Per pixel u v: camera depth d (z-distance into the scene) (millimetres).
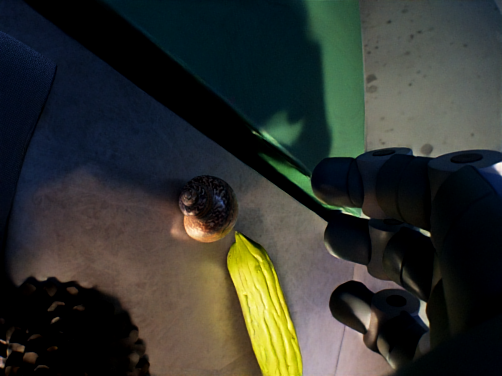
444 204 66
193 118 295
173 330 191
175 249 208
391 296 131
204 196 199
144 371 165
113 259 175
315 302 315
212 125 298
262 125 273
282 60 320
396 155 111
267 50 304
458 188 64
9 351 106
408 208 95
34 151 156
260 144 307
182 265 209
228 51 261
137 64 246
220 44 255
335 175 133
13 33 155
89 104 185
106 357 139
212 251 230
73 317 142
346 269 379
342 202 133
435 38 493
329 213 484
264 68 293
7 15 153
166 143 221
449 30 476
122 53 238
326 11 449
